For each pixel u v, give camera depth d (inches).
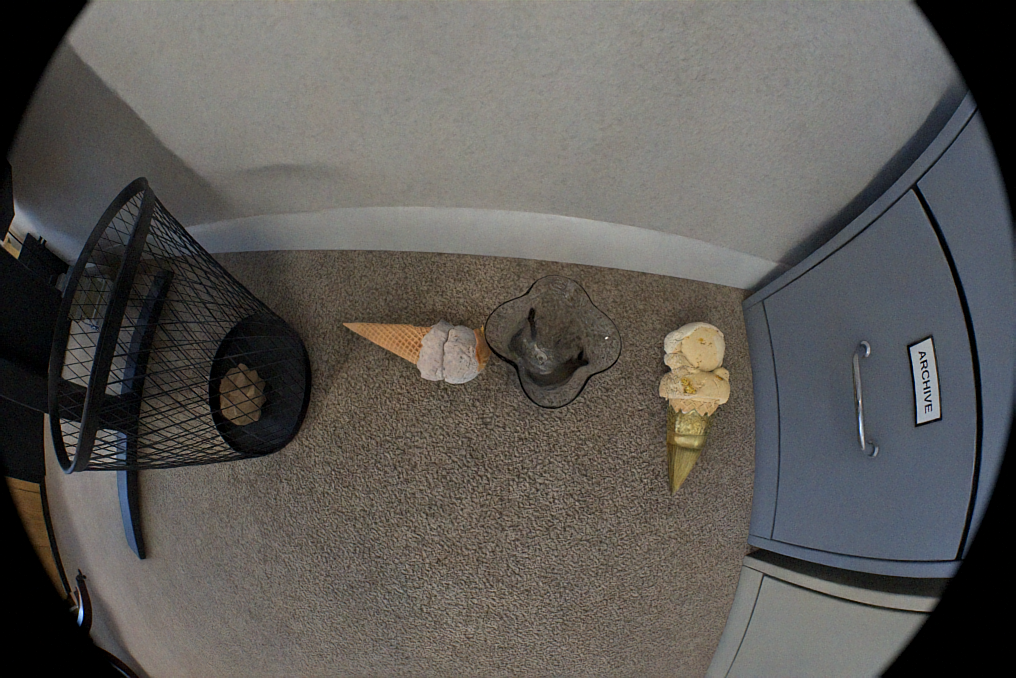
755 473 11.94
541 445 12.99
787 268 13.36
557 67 6.72
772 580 7.09
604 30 5.30
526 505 11.97
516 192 12.25
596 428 13.28
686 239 13.34
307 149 9.64
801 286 10.48
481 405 13.59
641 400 13.75
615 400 13.76
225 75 5.20
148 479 9.62
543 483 12.36
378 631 8.88
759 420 12.79
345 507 11.49
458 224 13.95
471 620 9.60
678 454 11.35
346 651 7.95
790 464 9.46
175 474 10.44
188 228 13.55
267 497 11.15
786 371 11.25
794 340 10.88
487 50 6.36
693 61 5.39
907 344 3.79
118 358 12.64
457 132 9.40
